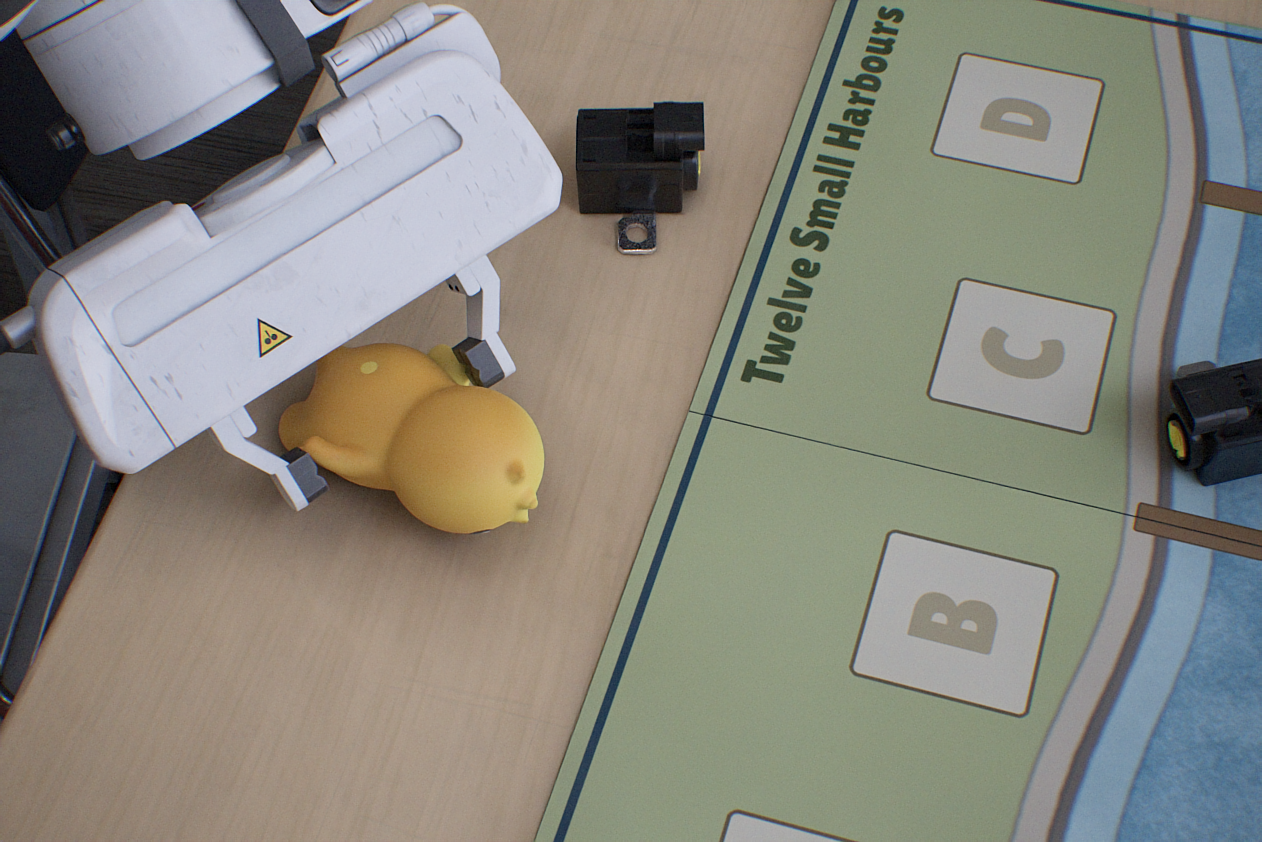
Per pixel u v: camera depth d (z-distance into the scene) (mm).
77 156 1146
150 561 819
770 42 978
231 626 801
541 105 957
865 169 928
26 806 759
